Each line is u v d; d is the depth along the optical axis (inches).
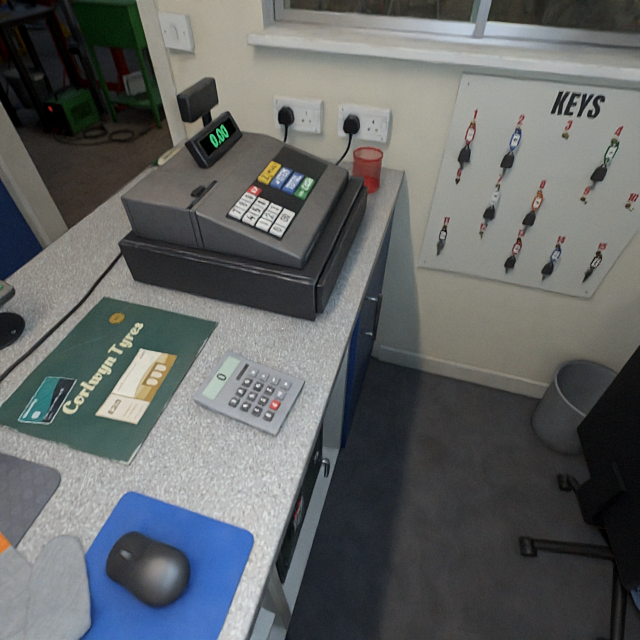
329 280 30.71
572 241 48.93
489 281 57.23
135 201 29.38
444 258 55.88
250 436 24.94
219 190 30.59
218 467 23.59
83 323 30.98
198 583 19.54
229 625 18.57
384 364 75.27
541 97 39.67
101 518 21.64
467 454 63.48
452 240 53.56
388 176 47.51
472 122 42.90
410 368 74.71
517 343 63.82
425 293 62.13
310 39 40.92
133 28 124.65
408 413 68.32
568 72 36.70
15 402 26.22
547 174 44.45
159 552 19.14
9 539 20.79
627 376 36.62
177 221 29.55
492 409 69.00
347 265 36.28
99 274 35.11
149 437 24.83
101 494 22.48
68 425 25.15
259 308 31.97
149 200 29.16
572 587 51.52
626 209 44.61
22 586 19.39
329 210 33.51
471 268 55.75
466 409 68.95
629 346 58.07
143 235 31.68
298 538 51.20
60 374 27.75
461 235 52.67
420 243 56.14
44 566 19.93
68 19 133.49
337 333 30.75
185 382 27.59
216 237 29.54
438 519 56.90
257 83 47.33
